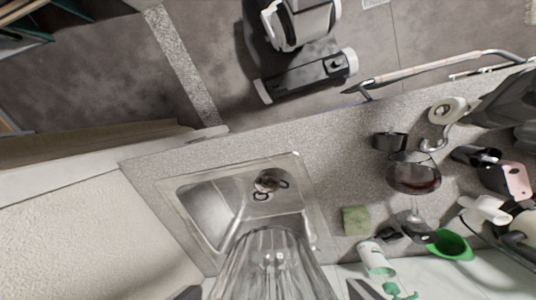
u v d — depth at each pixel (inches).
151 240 19.15
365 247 18.40
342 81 44.99
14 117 55.54
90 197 15.44
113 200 17.06
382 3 38.58
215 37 43.36
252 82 46.62
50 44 46.70
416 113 14.20
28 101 53.19
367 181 16.78
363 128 14.95
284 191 25.57
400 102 13.98
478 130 14.35
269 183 24.20
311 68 37.80
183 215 19.93
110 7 42.59
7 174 11.36
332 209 18.27
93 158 16.25
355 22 40.24
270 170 22.56
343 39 41.62
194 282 22.40
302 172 16.76
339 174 16.72
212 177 17.76
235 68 45.65
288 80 39.01
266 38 37.05
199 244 21.40
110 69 47.99
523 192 13.61
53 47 46.93
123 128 33.04
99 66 47.90
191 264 22.95
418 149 15.29
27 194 11.83
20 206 11.72
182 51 44.95
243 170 17.20
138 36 44.50
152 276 17.93
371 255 17.32
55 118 54.65
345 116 14.69
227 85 47.36
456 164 15.54
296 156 16.18
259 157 16.66
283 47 24.37
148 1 39.84
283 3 19.17
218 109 49.95
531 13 37.43
